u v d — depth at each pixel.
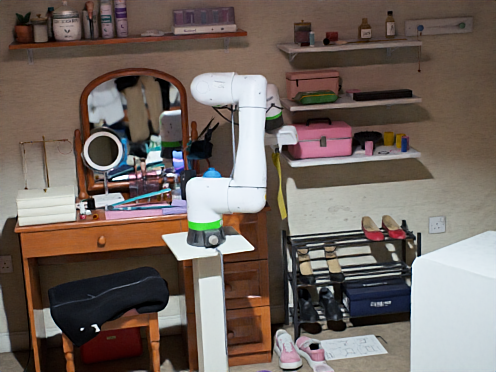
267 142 3.798
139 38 3.765
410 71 4.202
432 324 2.743
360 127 4.233
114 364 4.040
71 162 4.055
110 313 3.469
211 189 3.231
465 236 4.470
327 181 4.277
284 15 4.038
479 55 4.236
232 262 3.821
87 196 4.033
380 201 4.347
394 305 4.234
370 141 4.034
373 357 3.994
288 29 4.058
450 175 4.371
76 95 3.981
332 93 3.902
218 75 3.254
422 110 4.261
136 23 3.942
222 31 3.829
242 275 3.844
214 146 4.143
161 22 3.959
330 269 4.226
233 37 4.027
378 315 4.455
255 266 3.837
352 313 4.209
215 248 3.216
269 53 4.072
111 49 3.954
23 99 3.949
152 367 3.930
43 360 4.006
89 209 3.805
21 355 4.178
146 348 4.193
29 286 3.718
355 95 3.949
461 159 4.359
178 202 3.772
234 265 3.820
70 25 3.746
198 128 4.109
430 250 4.459
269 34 4.050
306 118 4.179
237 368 3.946
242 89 3.220
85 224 3.658
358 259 4.408
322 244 4.357
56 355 4.161
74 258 4.132
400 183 4.340
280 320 4.409
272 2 4.015
